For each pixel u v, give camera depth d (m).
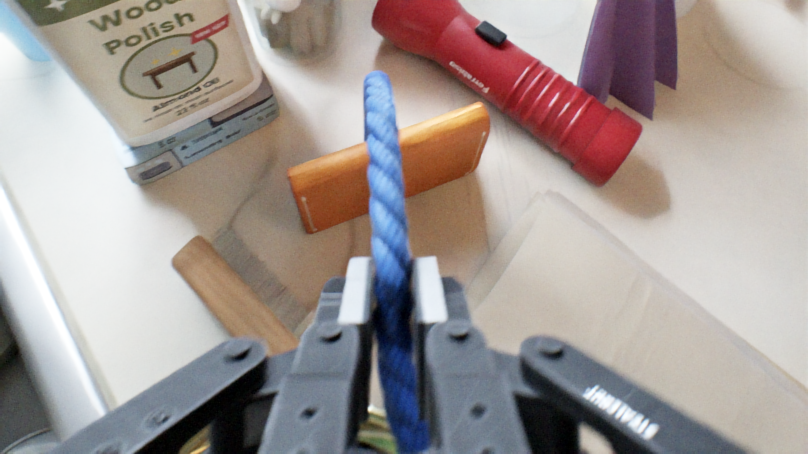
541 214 0.305
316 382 0.093
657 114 0.378
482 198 0.339
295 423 0.083
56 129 0.366
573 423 0.103
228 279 0.275
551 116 0.332
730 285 0.309
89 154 0.355
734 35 0.422
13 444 0.373
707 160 0.357
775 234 0.327
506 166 0.353
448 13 0.369
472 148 0.314
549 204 0.310
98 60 0.255
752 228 0.329
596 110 0.329
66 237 0.322
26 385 0.396
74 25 0.234
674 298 0.283
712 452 0.083
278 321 0.265
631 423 0.089
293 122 0.371
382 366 0.146
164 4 0.252
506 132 0.368
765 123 0.374
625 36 0.348
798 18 0.434
